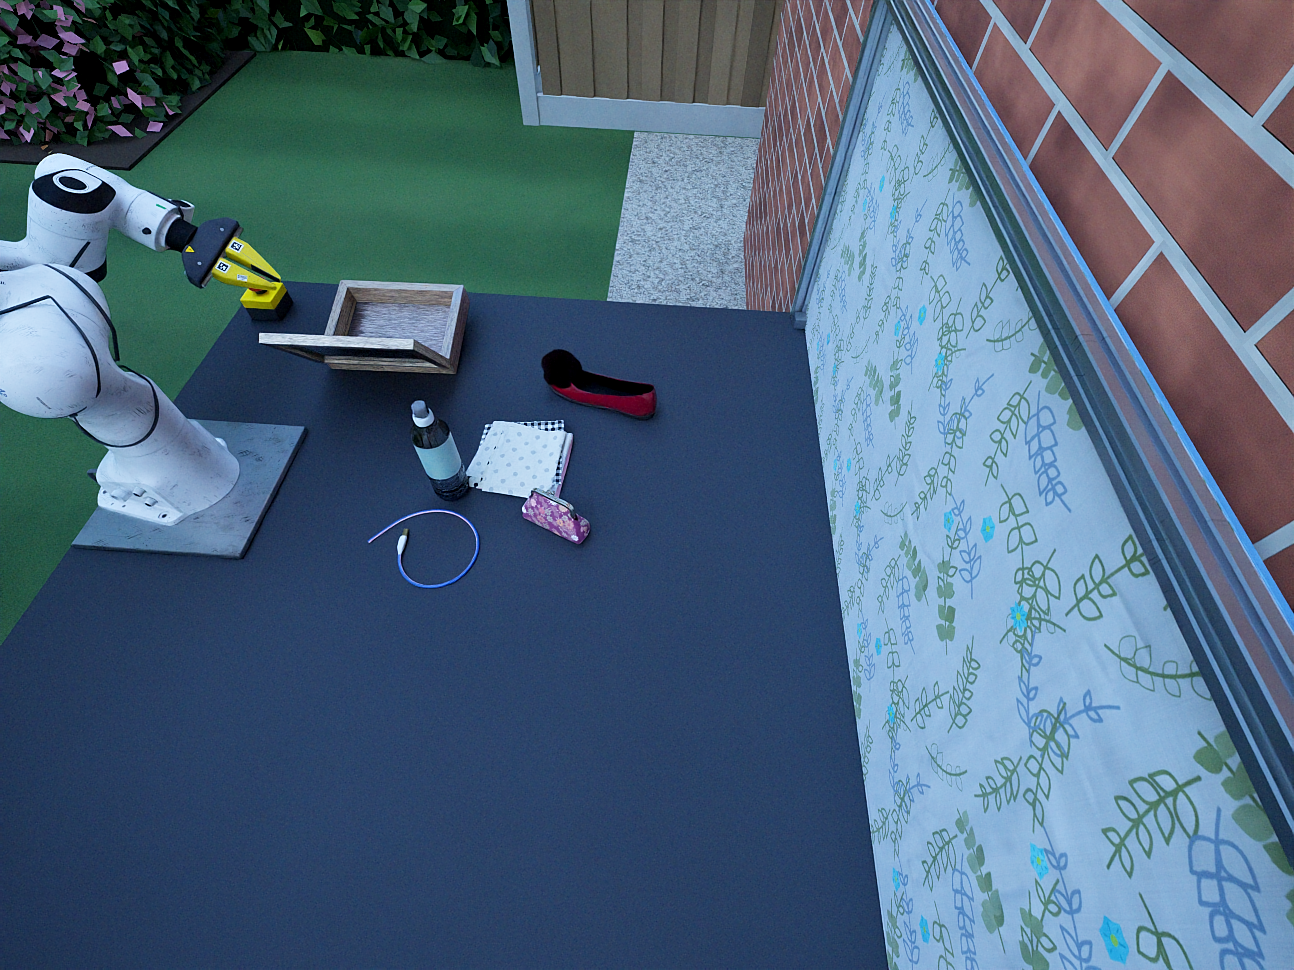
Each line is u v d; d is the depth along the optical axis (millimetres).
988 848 539
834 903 764
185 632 943
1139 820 379
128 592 979
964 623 605
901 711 739
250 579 998
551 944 732
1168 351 427
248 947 722
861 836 807
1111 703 408
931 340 724
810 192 1618
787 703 906
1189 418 406
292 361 1293
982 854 548
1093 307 439
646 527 1077
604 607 987
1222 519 334
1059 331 451
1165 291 433
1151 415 379
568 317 1400
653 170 3525
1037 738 482
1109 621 415
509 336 1357
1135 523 361
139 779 823
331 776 832
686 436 1202
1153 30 461
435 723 875
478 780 834
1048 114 586
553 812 814
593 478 1136
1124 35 491
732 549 1056
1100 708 418
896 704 755
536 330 1371
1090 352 411
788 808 824
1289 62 355
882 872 764
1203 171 409
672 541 1062
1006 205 524
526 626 964
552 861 781
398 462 1145
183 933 728
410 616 969
